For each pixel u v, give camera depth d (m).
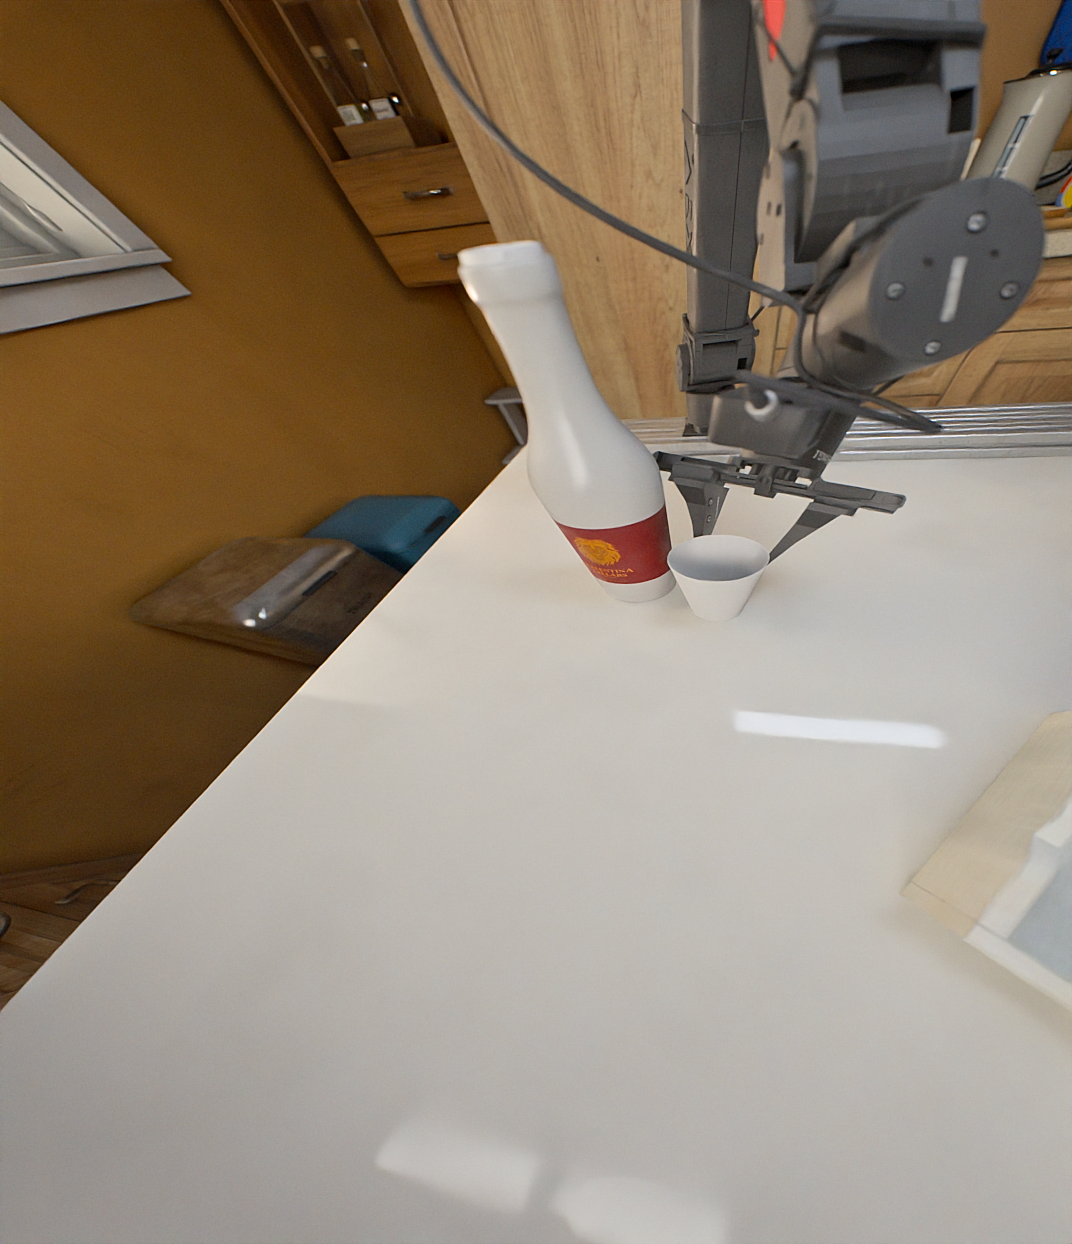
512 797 0.255
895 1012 0.176
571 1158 0.157
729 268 0.317
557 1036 0.181
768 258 0.178
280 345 0.847
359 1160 0.162
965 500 0.424
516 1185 0.154
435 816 0.251
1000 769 0.240
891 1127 0.155
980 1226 0.140
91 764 0.682
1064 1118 0.153
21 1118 0.178
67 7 0.553
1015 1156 0.148
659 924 0.205
